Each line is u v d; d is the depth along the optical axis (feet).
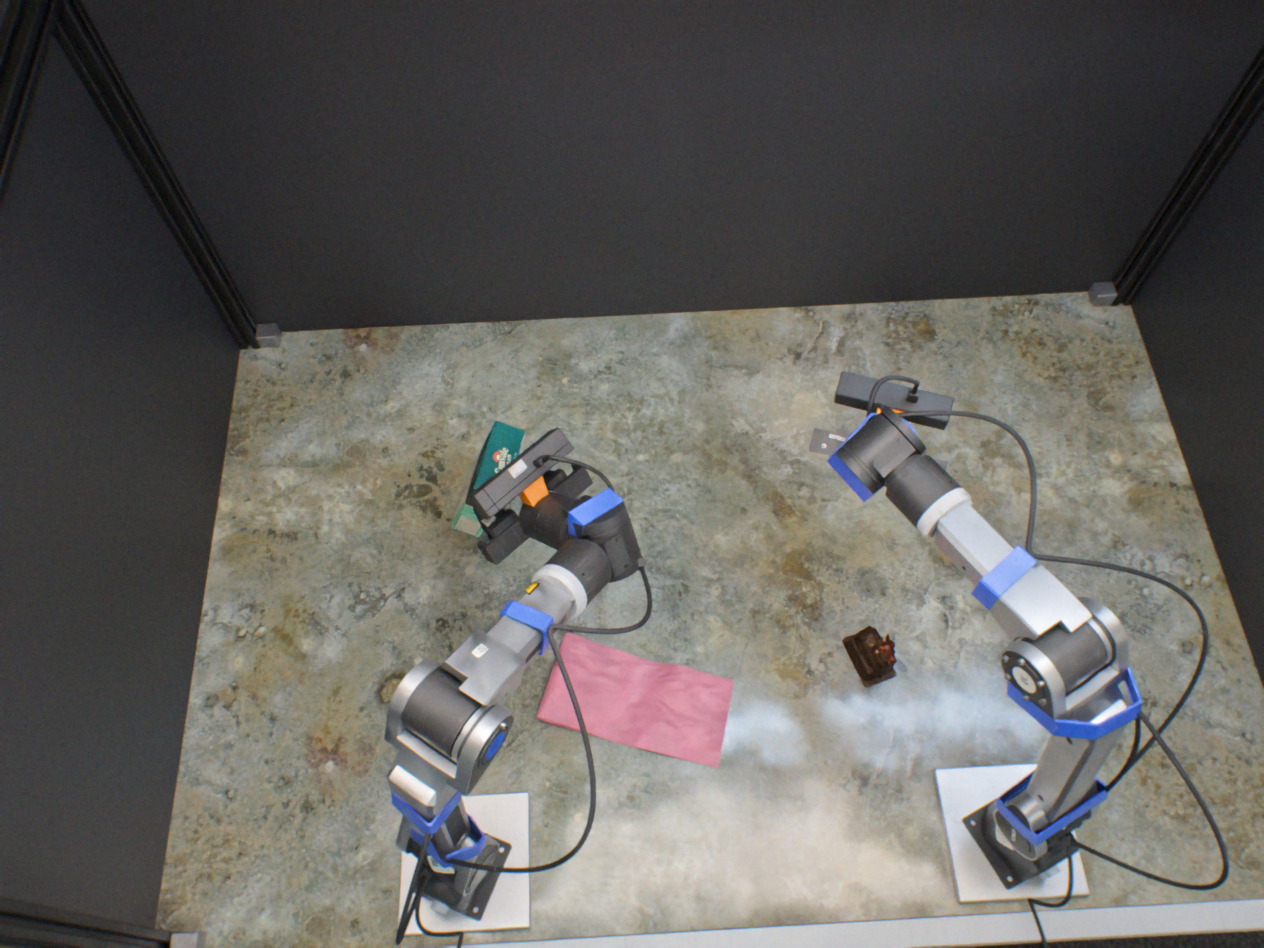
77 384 3.581
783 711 4.320
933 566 4.617
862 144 4.326
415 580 4.608
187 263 4.588
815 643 4.456
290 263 4.788
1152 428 4.936
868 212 4.694
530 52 3.832
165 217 4.345
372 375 5.116
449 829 3.224
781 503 4.769
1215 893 3.980
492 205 4.524
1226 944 6.504
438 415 5.006
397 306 5.109
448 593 4.578
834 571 4.610
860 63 3.958
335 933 3.941
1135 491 4.781
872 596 4.553
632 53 3.861
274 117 4.036
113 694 3.721
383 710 4.337
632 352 5.166
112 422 3.818
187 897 4.006
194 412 4.577
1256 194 4.224
